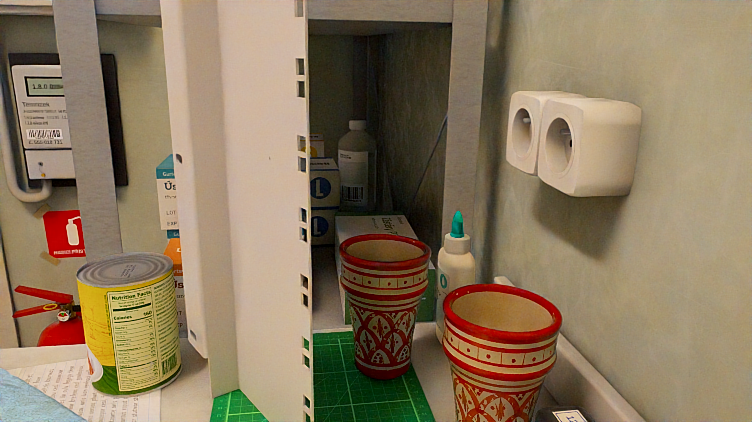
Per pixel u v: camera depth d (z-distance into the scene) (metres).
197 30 0.396
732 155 0.303
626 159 0.384
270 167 0.374
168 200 0.753
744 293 0.298
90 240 0.560
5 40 1.246
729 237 0.307
